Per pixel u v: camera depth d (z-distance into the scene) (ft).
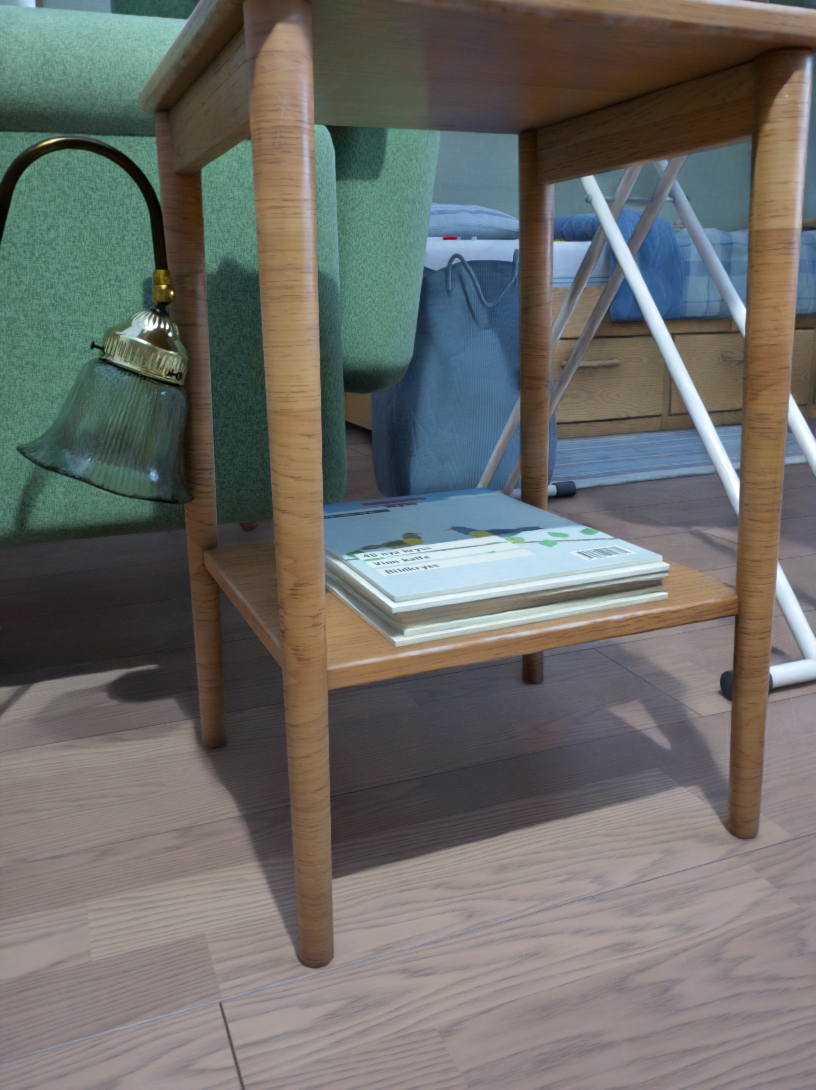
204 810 2.442
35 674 3.349
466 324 5.635
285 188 1.500
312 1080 1.597
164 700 3.112
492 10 1.550
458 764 2.653
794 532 5.059
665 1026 1.698
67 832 2.354
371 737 2.824
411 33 1.667
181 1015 1.747
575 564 2.062
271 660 3.434
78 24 2.537
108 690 3.200
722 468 3.439
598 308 4.637
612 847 2.244
